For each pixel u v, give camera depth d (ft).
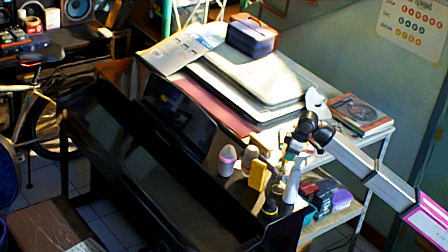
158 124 10.182
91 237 9.992
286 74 11.358
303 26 12.985
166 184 9.717
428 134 11.197
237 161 9.638
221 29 12.551
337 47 12.400
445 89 10.680
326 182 11.792
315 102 10.952
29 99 12.291
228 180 9.241
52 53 11.795
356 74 12.197
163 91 10.286
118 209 12.880
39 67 11.946
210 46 11.738
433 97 10.951
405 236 12.289
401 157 11.860
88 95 11.458
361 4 11.655
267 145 9.701
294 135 8.123
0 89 11.746
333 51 12.512
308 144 10.044
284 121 10.627
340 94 11.588
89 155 10.789
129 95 10.802
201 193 9.569
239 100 10.739
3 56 12.569
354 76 12.250
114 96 11.190
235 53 11.788
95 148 10.534
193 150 9.731
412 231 12.117
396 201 8.206
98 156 10.500
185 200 9.458
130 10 14.496
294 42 13.319
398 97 11.546
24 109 12.394
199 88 11.154
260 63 11.583
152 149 10.334
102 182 12.957
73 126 11.035
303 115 7.979
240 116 10.572
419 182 11.663
